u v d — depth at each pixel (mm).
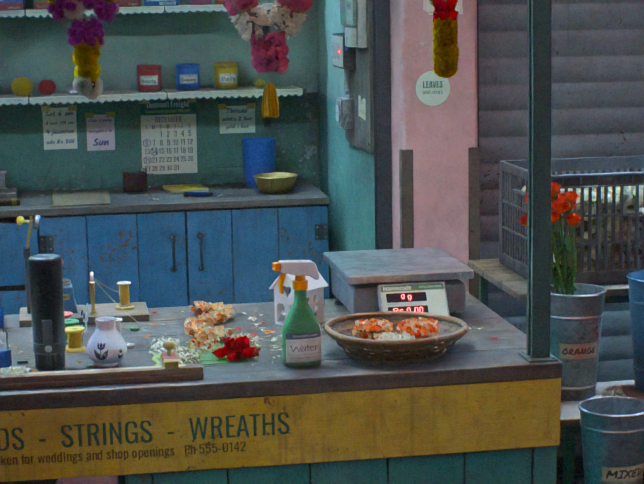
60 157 5552
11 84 5482
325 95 5515
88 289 5165
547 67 3153
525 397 3232
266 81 5627
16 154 5525
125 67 5537
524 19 4476
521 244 4047
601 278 3916
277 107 3030
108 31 5507
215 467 3149
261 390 3137
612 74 4546
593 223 3922
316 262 5274
